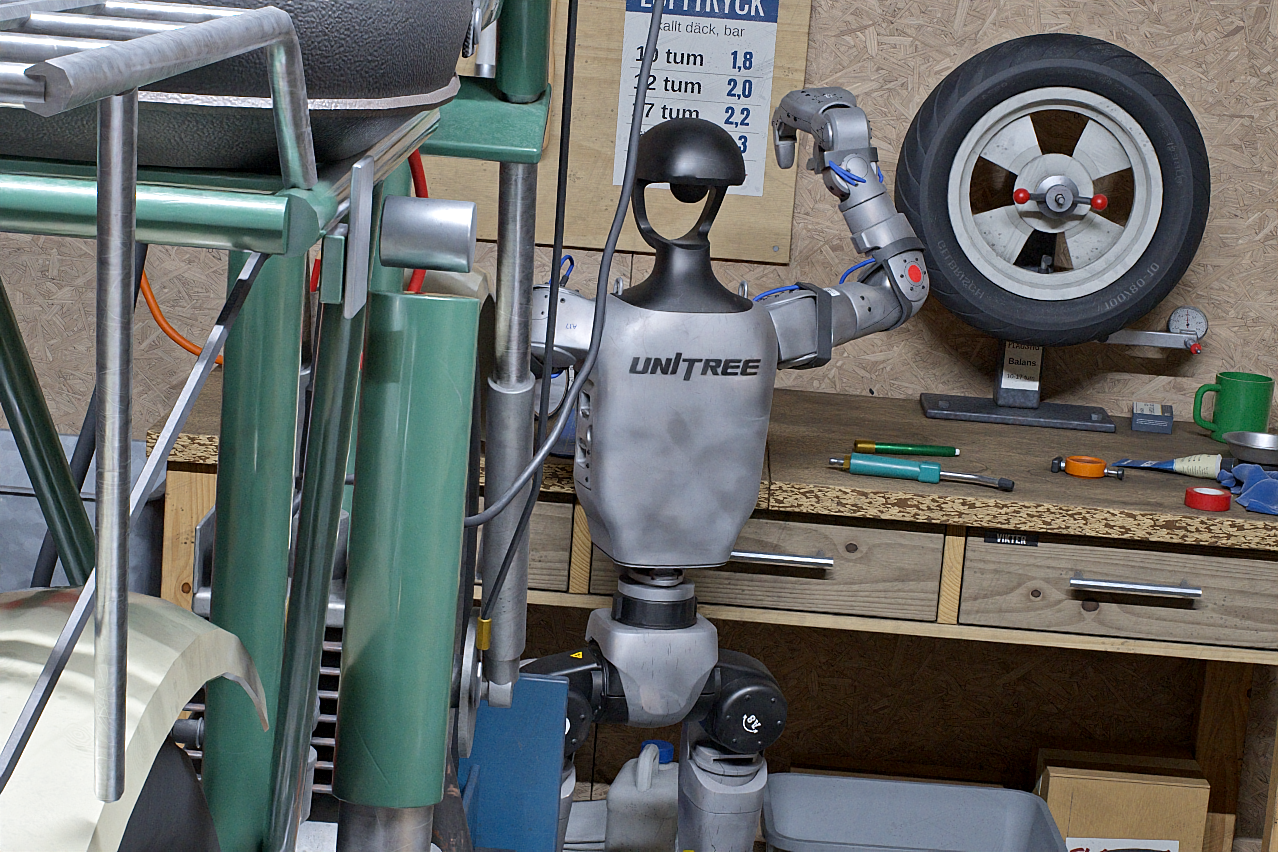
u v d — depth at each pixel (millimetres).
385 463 904
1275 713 3980
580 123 3837
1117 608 3334
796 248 3876
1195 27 3800
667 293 2947
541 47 1648
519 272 1745
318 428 1010
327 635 1411
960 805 3761
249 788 1230
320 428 1010
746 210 3852
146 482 716
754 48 3809
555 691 2265
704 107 3826
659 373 2938
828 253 3876
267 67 752
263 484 1206
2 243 3912
